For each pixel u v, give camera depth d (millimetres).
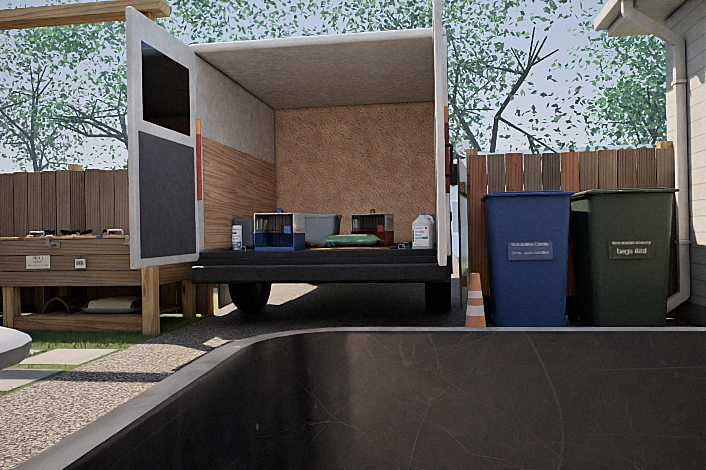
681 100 4356
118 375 3096
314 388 287
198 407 199
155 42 3772
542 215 4043
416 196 6346
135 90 3518
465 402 283
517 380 281
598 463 274
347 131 6459
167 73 3919
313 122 6517
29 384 2946
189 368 219
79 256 4428
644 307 3975
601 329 284
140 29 3590
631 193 4009
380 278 4136
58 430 2241
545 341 281
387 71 5099
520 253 4072
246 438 245
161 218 3797
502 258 4102
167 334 4322
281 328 4492
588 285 4142
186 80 4202
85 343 4030
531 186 4745
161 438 171
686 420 271
